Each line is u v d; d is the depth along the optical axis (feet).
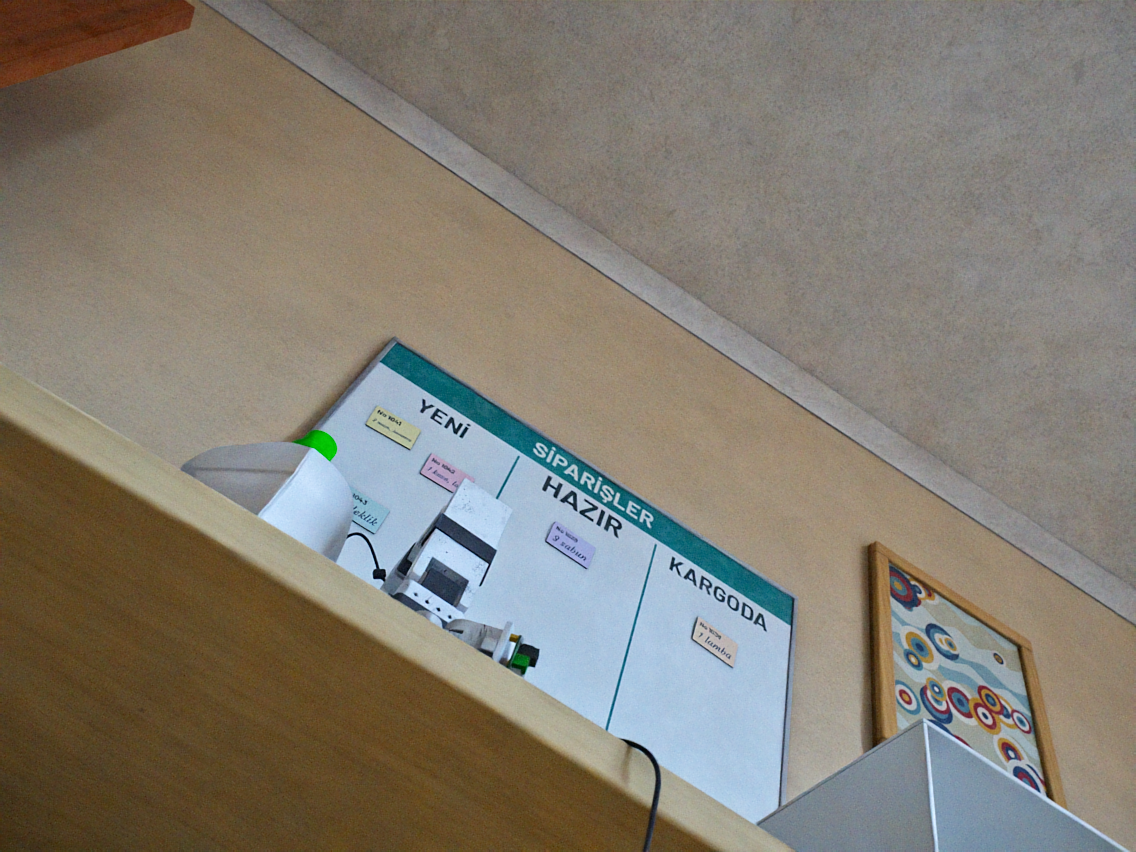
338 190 6.251
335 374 5.031
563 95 6.843
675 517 5.696
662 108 6.699
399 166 6.874
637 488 5.700
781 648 5.306
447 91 7.070
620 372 6.503
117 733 1.989
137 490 1.540
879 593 6.101
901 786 3.094
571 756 1.617
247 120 6.263
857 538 6.596
